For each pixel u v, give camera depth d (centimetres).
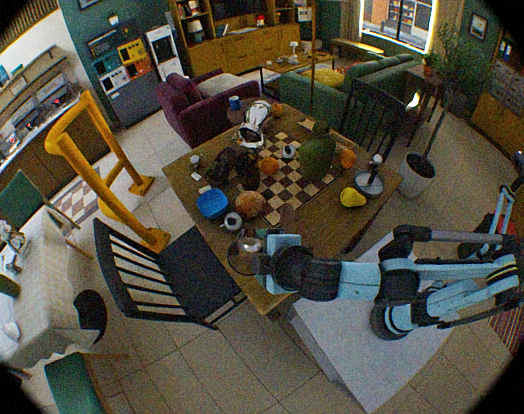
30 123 143.2
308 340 92.3
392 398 69.6
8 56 84.9
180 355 103.1
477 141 187.7
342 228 65.4
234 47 273.9
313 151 65.0
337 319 57.6
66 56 155.0
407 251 21.6
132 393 83.7
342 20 301.7
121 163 157.3
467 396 45.4
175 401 83.4
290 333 107.9
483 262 18.3
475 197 139.8
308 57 243.3
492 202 131.8
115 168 152.8
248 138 92.7
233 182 81.6
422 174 131.2
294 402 81.3
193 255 95.7
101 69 202.4
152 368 96.8
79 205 188.4
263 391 87.6
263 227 68.9
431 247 123.5
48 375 48.3
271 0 254.0
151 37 195.6
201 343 107.9
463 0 95.0
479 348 65.5
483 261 18.8
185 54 256.0
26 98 128.3
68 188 210.2
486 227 82.7
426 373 72.6
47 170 179.1
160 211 170.5
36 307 51.3
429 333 46.9
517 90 98.5
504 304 15.6
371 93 99.8
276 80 264.1
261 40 289.3
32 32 94.0
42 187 183.2
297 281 25.3
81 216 178.3
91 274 138.8
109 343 105.2
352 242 124.7
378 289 19.9
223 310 120.1
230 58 284.0
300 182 78.2
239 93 165.4
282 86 178.7
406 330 43.1
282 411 78.4
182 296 84.2
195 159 83.3
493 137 173.1
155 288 131.1
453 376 62.4
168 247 99.3
